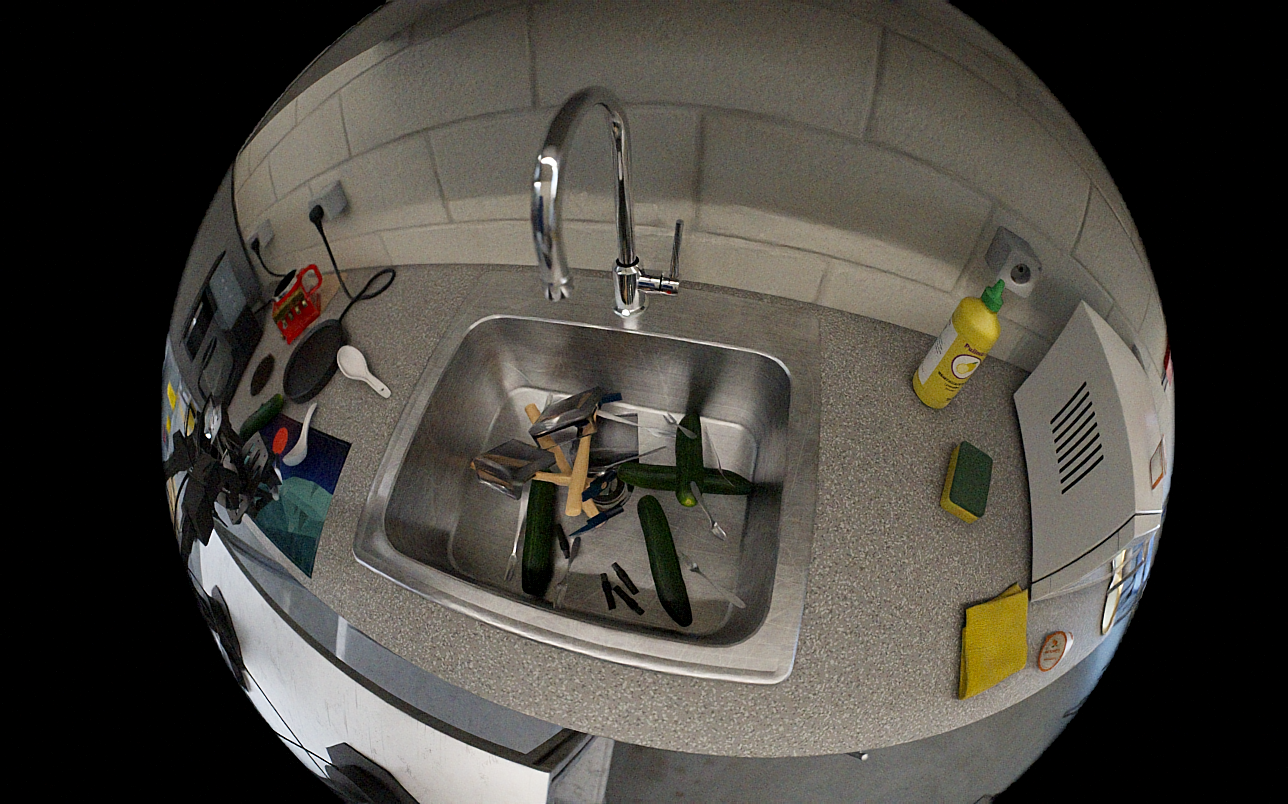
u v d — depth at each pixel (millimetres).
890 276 543
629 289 559
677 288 549
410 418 513
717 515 634
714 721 343
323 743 202
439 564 531
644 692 361
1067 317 437
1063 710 546
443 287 647
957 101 256
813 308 619
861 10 193
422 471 527
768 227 529
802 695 354
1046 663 278
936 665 352
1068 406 366
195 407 1581
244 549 533
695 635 541
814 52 284
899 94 293
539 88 381
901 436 509
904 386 550
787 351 572
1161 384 254
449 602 394
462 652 369
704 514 635
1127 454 200
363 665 826
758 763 944
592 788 788
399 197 545
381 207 562
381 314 623
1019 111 194
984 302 381
